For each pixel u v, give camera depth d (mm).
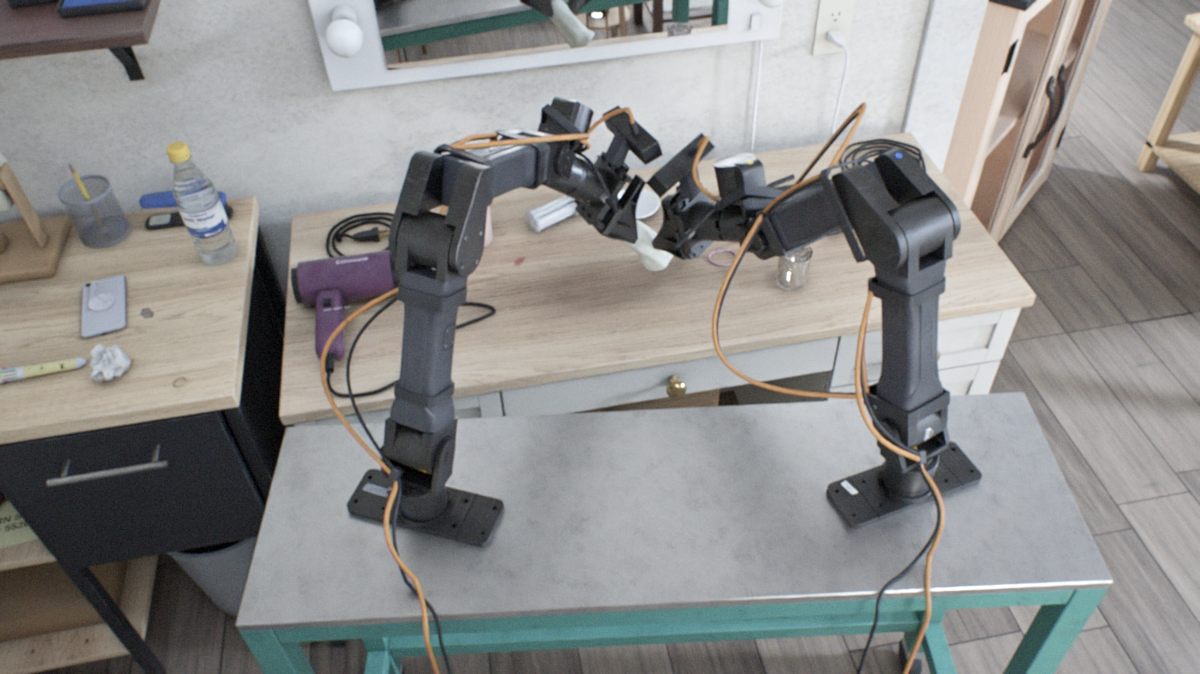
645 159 1337
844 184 1058
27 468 1438
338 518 1254
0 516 1671
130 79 1608
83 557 1604
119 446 1443
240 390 1455
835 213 1080
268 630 1162
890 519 1231
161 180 1751
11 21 1316
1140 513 2170
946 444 1210
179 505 1561
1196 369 2475
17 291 1589
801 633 1782
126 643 1831
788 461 1301
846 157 1862
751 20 1700
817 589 1163
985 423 1340
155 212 1681
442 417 1159
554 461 1311
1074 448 2304
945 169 2278
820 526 1227
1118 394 2421
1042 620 1270
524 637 1767
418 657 1967
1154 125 2994
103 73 1596
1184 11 3826
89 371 1455
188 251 1652
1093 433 2335
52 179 1709
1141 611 2001
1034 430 1329
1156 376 2461
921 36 1850
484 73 1678
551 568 1193
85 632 1874
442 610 1156
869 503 1238
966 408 1360
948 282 1607
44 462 1436
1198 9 3834
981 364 1697
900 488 1227
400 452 1169
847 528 1223
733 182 1300
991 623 1989
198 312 1542
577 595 1165
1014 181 2622
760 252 1271
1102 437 2326
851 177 1050
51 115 1629
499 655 1966
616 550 1209
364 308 1168
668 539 1218
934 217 1038
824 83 1881
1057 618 1228
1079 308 2645
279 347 1908
